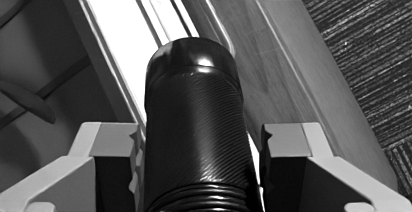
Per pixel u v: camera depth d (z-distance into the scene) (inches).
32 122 11.13
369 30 36.73
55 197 3.54
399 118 36.13
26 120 11.21
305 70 19.50
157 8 13.59
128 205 4.17
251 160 4.79
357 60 37.25
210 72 5.49
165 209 4.07
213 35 16.14
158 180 4.38
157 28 12.93
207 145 4.52
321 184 3.78
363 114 34.50
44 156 11.03
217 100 5.13
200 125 4.73
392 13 35.91
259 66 15.53
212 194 4.05
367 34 36.81
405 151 36.06
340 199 3.60
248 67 15.69
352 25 37.25
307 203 4.03
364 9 36.79
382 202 3.26
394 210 3.18
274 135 4.19
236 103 5.37
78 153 3.91
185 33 14.49
